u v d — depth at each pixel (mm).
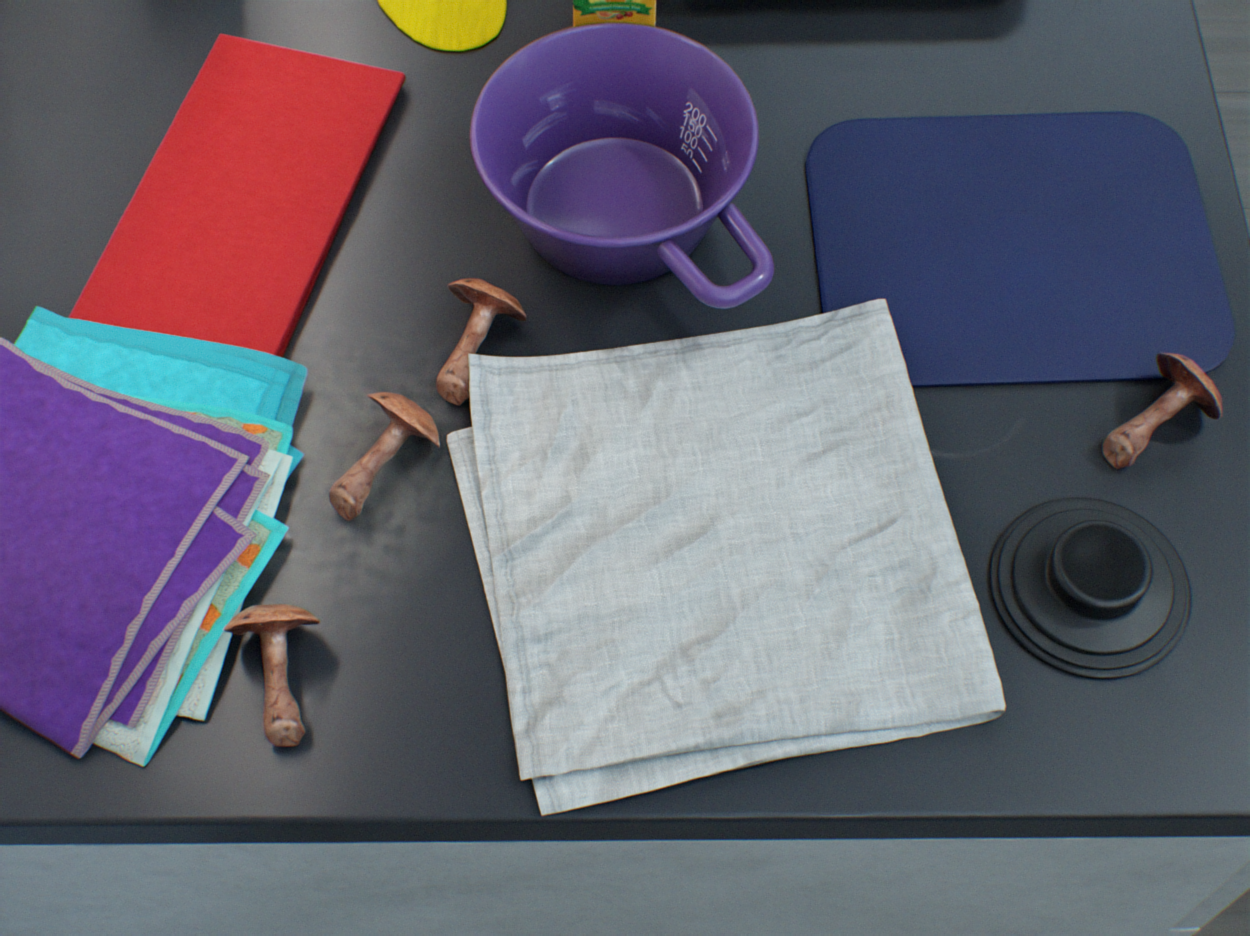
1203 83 846
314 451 738
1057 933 820
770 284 783
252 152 810
